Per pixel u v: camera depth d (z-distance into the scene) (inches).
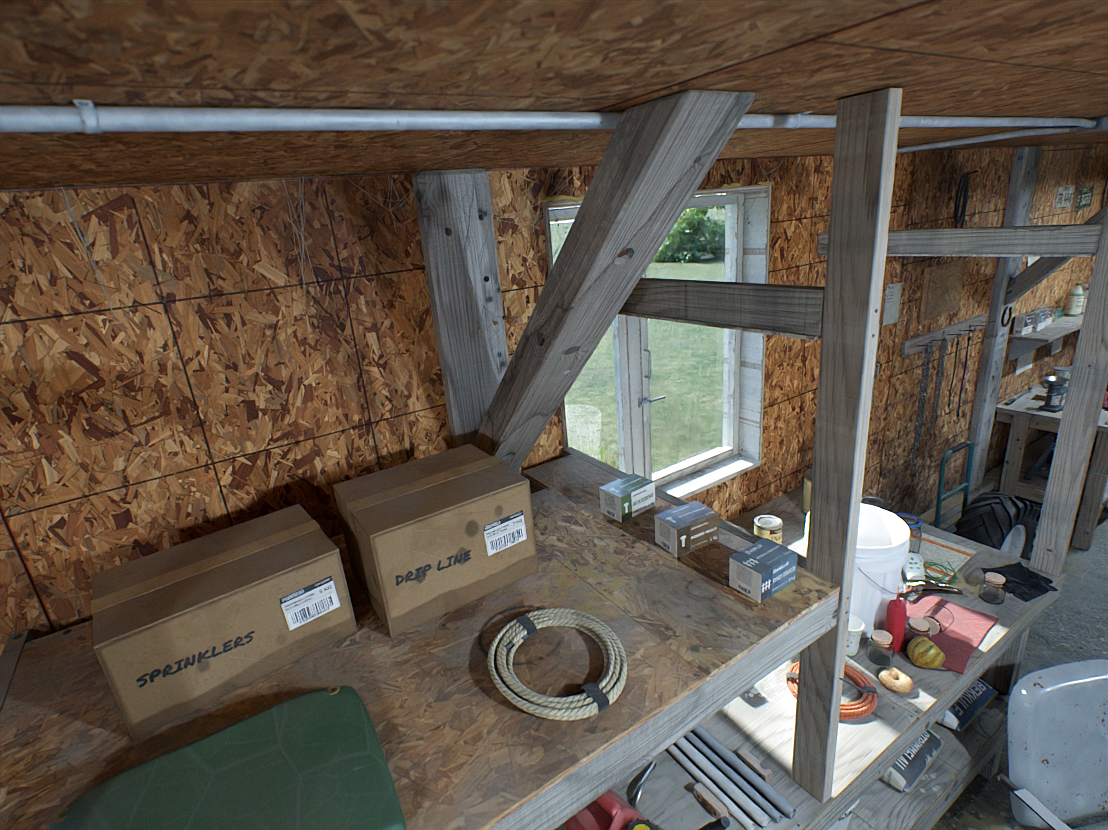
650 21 18.92
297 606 43.69
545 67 23.47
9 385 47.40
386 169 55.95
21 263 46.10
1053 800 72.34
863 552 70.62
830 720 51.78
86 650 48.15
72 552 52.36
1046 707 70.90
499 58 21.55
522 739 36.09
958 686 68.58
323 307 59.21
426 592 46.96
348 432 63.60
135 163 37.98
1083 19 23.80
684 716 39.22
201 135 30.75
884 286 116.07
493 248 65.36
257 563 43.83
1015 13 21.94
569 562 54.01
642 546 55.46
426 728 37.54
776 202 92.89
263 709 40.31
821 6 19.03
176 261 51.60
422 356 66.25
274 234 55.30
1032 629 126.09
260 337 56.68
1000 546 123.07
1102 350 72.65
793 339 103.69
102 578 43.78
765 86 31.79
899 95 35.94
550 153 55.53
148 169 41.19
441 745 36.20
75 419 50.26
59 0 13.38
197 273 52.66
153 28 15.57
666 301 56.02
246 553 45.32
